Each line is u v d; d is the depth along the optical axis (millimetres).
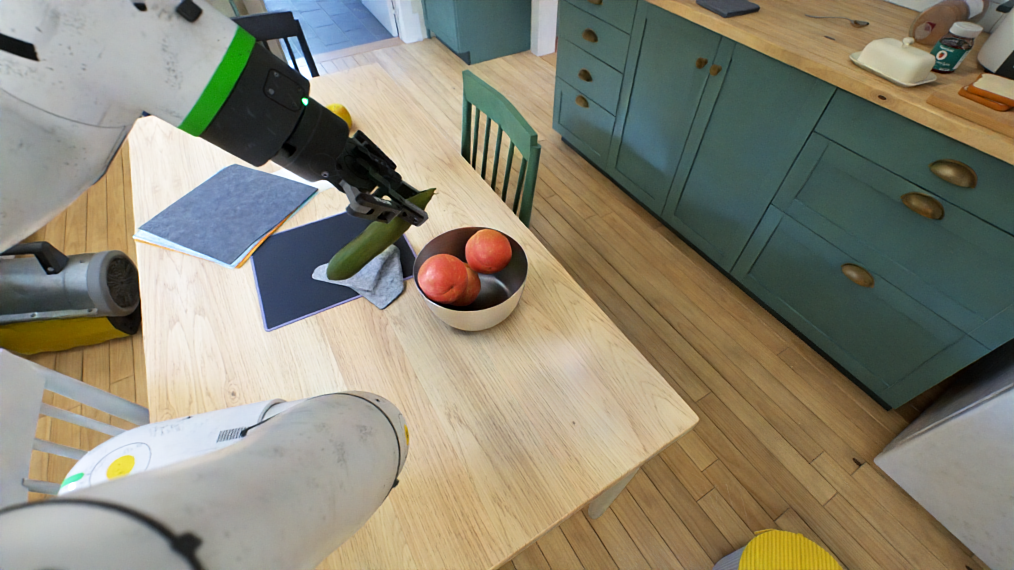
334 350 763
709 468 1362
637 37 1657
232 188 1036
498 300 834
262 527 180
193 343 770
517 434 670
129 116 358
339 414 351
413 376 732
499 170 2344
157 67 319
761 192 1473
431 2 3092
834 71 1124
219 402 700
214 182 1050
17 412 600
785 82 1262
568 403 703
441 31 3138
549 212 2129
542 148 2480
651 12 1557
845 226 1289
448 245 826
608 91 1915
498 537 581
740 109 1424
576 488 621
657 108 1725
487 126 1189
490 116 1157
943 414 1207
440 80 2998
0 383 592
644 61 1685
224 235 934
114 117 346
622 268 1897
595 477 630
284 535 194
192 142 1172
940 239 1102
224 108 353
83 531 123
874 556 1214
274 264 888
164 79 325
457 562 563
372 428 371
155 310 815
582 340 779
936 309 1167
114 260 1545
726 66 1397
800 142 1294
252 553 166
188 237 929
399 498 611
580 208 2149
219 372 734
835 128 1198
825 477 1347
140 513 139
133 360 1594
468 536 581
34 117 314
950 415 1150
